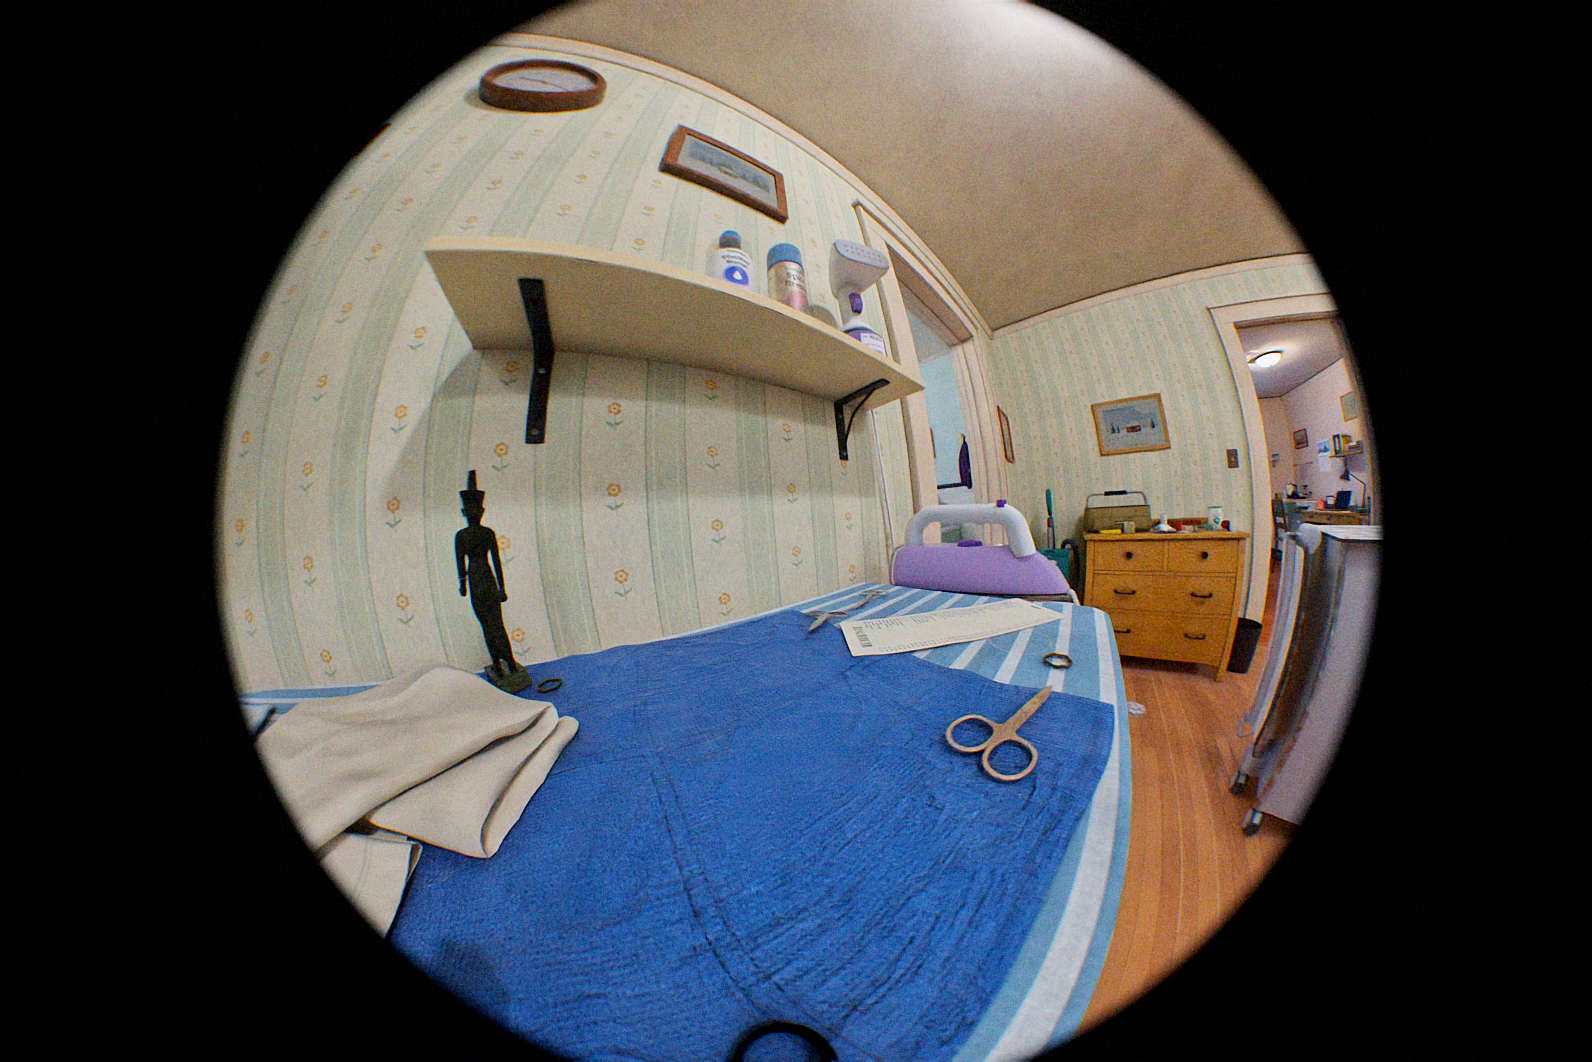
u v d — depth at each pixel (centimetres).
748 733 13.0
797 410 45.3
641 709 14.6
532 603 22.6
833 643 24.2
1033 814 5.5
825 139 48.0
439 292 12.5
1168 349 72.9
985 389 126.8
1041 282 103.8
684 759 10.8
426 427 14.9
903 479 64.9
